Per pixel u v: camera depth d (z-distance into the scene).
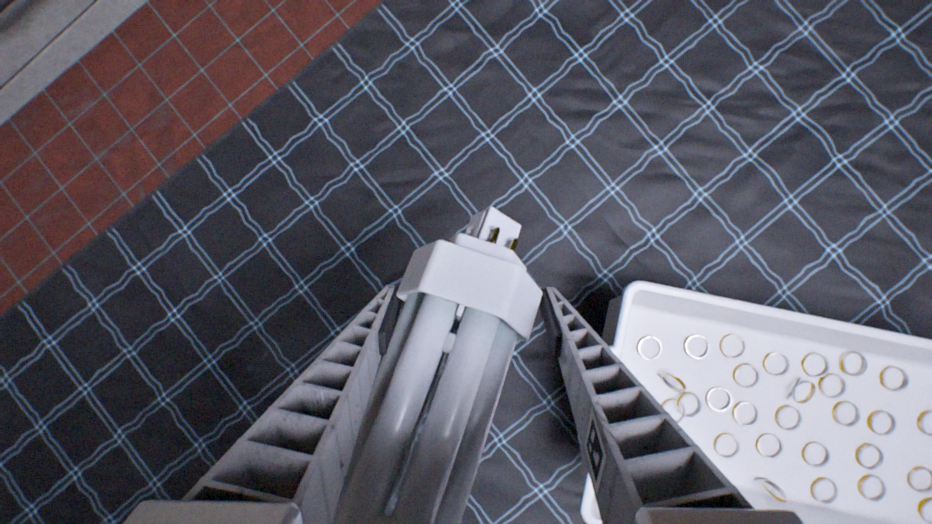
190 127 0.412
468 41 0.401
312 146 0.405
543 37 0.397
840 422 0.368
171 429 0.403
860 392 0.372
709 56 0.390
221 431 0.401
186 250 0.408
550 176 0.393
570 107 0.394
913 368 0.370
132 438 0.405
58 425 0.408
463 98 0.399
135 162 0.413
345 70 0.405
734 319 0.341
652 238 0.387
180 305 0.406
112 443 0.405
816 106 0.384
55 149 0.418
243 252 0.405
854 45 0.384
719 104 0.388
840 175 0.381
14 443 0.410
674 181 0.388
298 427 0.094
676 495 0.090
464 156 0.398
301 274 0.402
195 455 0.401
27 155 0.419
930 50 0.380
